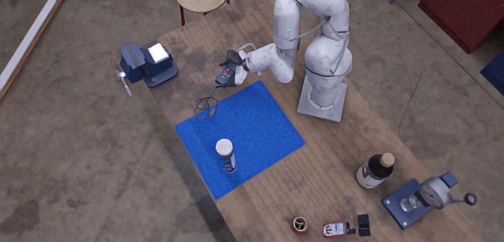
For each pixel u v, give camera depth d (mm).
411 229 1247
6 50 2634
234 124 1407
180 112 1434
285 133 1392
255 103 1448
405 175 1328
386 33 2707
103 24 2735
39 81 2523
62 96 2473
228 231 2099
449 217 1264
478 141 2341
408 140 2343
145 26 2728
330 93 1317
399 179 1322
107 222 2119
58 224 2112
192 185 2212
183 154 2297
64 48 2642
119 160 2280
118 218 2129
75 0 2836
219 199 1288
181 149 2311
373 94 2486
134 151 2306
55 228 2102
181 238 2082
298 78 1504
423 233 1241
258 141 1377
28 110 2427
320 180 1318
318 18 2768
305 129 1404
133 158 2286
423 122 2398
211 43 1578
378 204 1283
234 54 1252
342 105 1433
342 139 1387
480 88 2510
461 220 1259
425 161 2283
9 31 2708
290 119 1423
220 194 1291
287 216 1264
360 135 1395
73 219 2125
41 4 2820
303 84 1475
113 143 2328
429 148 2320
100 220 2124
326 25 1029
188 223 2118
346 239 1232
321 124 1414
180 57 1546
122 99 2464
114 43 2661
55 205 2159
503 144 2332
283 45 1125
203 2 2035
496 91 2500
